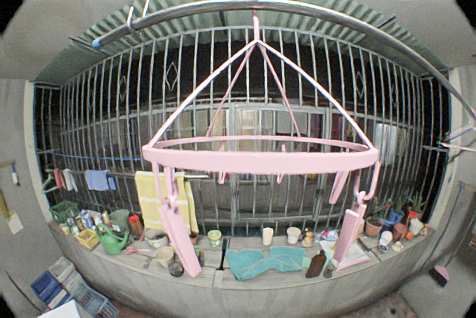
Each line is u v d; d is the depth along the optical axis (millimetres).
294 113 2538
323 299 696
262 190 3294
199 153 72
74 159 2630
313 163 64
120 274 708
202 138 304
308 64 2589
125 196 3499
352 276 634
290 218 1036
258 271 698
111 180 734
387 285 732
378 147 3058
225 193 3339
